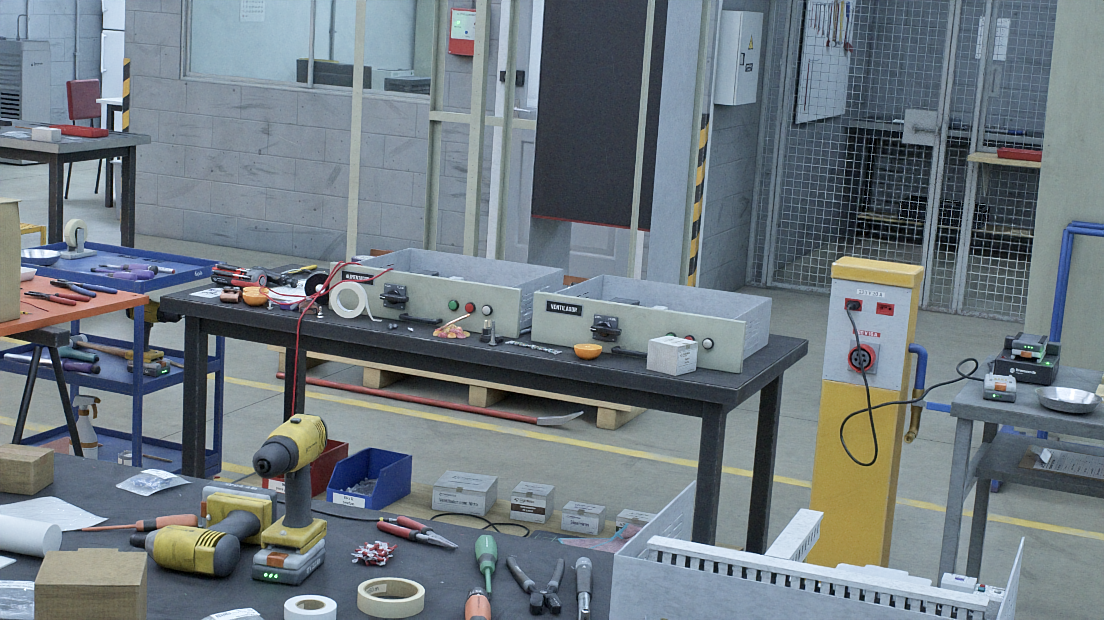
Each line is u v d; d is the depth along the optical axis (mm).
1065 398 3834
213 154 10053
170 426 6172
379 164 9609
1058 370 4189
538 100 6836
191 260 5241
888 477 4114
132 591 2056
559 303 4297
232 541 2399
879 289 4049
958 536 3849
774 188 9804
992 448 4162
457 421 6510
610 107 6716
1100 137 5843
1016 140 11443
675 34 6671
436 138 7571
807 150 10974
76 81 11539
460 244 9482
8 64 13284
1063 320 6124
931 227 9473
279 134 9845
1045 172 5964
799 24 10331
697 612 2150
